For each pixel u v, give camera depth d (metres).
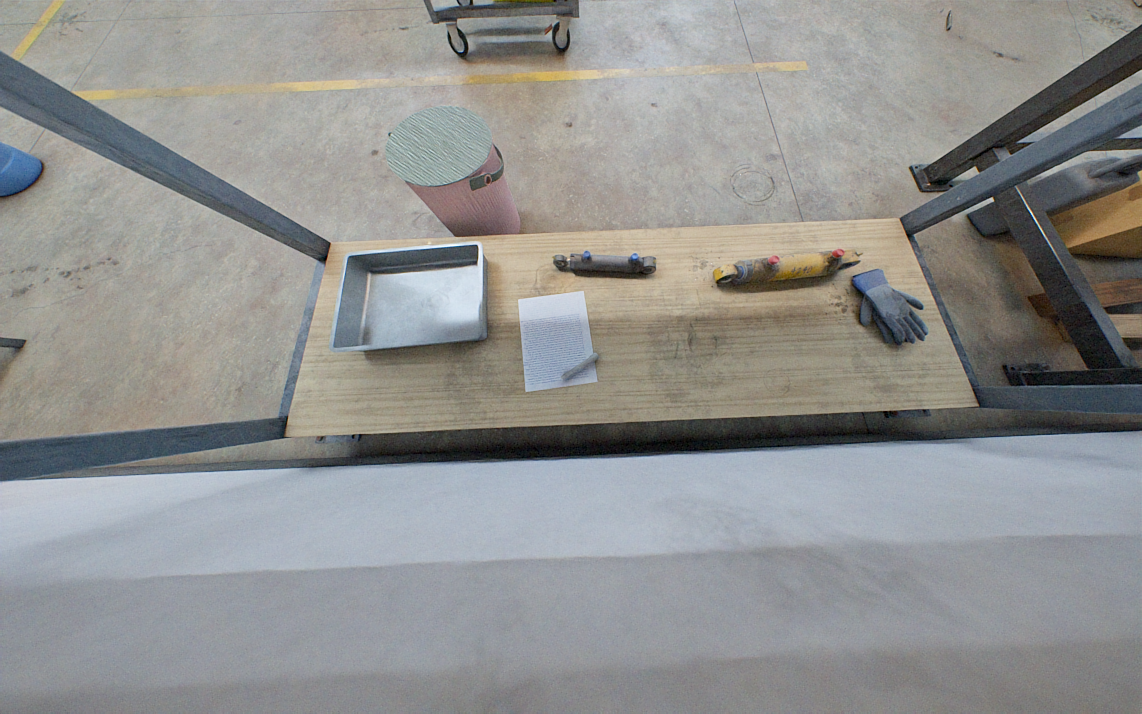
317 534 0.329
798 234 0.746
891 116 1.103
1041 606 0.184
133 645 0.184
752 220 0.973
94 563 0.287
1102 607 0.181
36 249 0.970
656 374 0.645
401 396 0.636
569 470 0.551
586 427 0.786
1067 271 0.728
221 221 0.995
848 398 0.625
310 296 0.729
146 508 0.442
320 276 0.745
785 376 0.640
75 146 1.102
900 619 0.179
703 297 0.697
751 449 0.661
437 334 0.673
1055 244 0.750
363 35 1.274
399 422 0.620
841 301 0.691
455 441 0.779
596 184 1.024
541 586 0.224
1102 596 0.190
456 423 0.619
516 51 1.233
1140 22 1.244
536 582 0.229
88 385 0.834
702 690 0.142
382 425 0.619
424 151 0.645
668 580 0.224
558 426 0.788
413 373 0.651
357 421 0.622
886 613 0.184
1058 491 0.358
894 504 0.341
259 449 0.779
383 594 0.222
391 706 0.141
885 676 0.145
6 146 1.012
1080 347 0.712
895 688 0.139
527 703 0.140
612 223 0.976
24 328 0.888
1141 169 0.724
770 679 0.146
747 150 1.062
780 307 0.688
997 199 0.842
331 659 0.168
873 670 0.148
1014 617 0.176
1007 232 0.949
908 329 0.627
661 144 1.074
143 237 0.979
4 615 0.218
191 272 0.938
